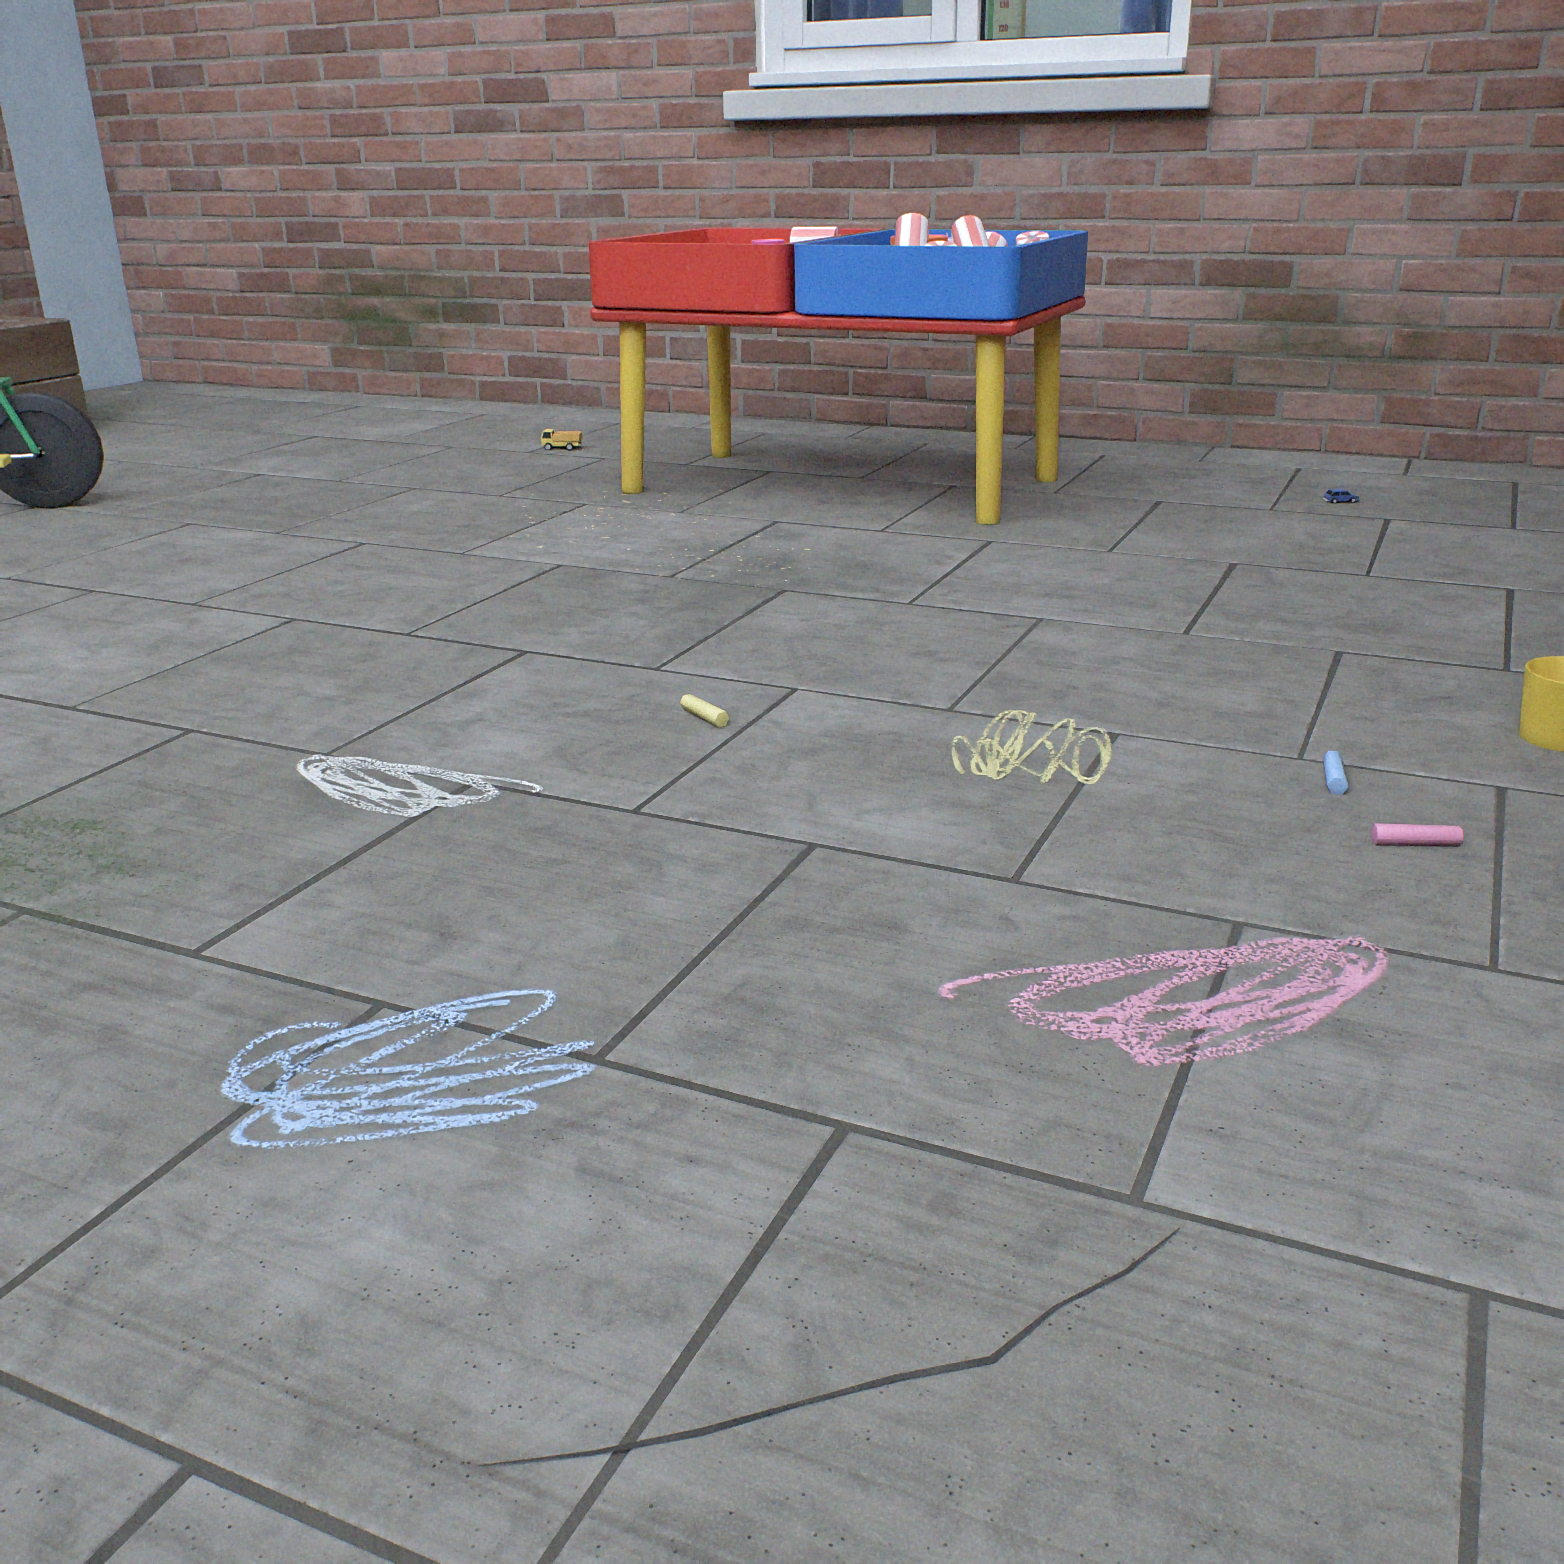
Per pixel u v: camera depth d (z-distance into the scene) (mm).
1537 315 3296
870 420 4044
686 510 3148
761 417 4180
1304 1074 1220
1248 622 2357
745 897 1525
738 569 2703
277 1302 998
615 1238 1052
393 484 3446
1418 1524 824
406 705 2071
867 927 1461
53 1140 1166
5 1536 832
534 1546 820
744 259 2952
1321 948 1406
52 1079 1244
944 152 3701
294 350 4779
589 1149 1146
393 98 4293
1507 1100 1183
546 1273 1020
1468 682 2086
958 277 2788
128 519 3155
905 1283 1005
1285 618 2374
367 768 1862
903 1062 1246
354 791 1790
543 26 4024
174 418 4362
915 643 2289
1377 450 3535
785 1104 1196
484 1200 1092
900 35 3687
